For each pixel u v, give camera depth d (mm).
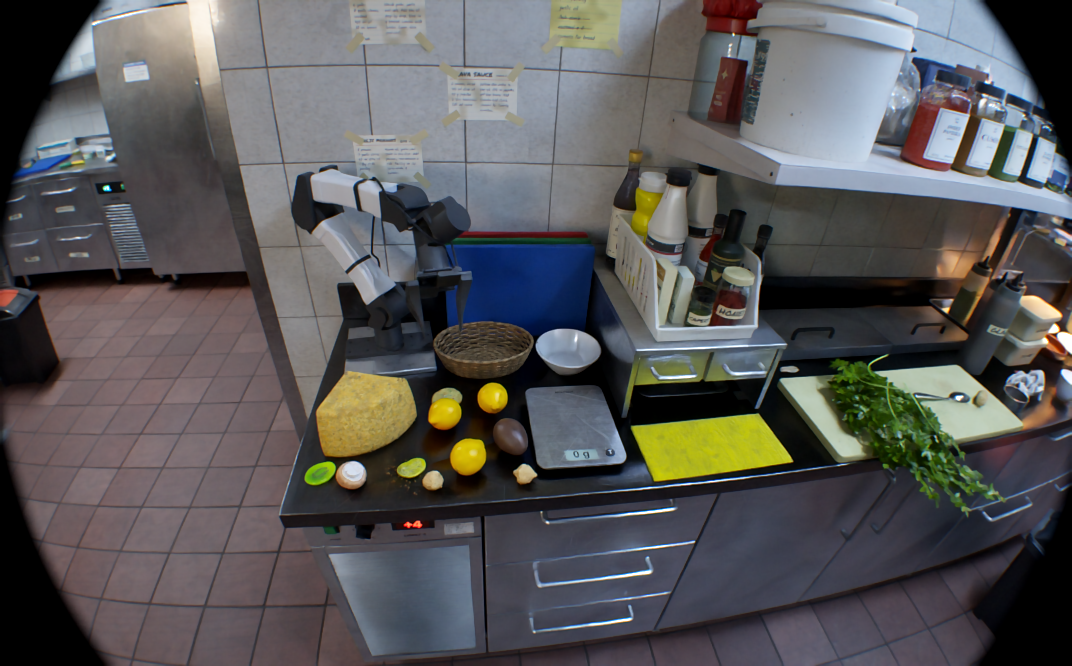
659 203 930
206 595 1444
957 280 1485
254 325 2764
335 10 869
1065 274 2342
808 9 662
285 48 891
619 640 1452
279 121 967
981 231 1408
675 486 853
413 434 918
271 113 955
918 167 813
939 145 783
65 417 2010
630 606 1205
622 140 1102
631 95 1047
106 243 2835
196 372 2376
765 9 730
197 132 2506
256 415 2160
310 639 1377
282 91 936
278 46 887
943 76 743
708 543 1082
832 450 924
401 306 1043
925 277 1471
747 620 1511
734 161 841
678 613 1290
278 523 1708
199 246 2876
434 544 925
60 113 2863
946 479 819
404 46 928
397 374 1057
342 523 779
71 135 2978
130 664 1196
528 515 913
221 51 870
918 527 1267
